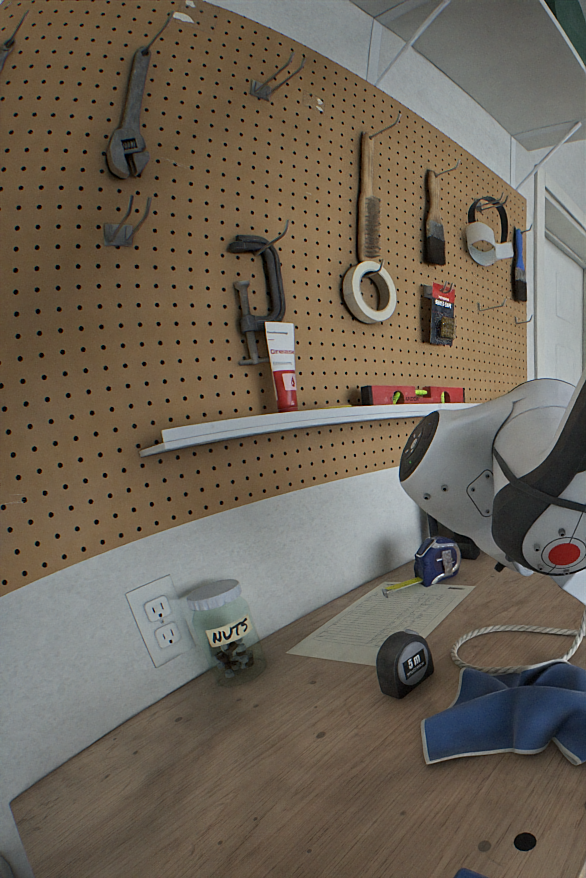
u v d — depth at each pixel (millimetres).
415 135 565
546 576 859
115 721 395
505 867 304
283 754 394
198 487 455
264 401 517
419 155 598
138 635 422
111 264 249
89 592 351
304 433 602
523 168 955
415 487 338
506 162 877
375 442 757
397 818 339
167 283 323
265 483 557
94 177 174
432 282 770
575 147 1185
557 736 429
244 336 452
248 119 295
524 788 378
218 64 204
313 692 495
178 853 268
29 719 283
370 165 498
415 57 475
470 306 912
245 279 419
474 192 784
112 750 357
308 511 672
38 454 250
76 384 268
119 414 328
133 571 405
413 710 474
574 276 1774
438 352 856
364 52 383
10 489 229
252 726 428
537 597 765
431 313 754
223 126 272
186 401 406
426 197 663
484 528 390
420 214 669
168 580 452
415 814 344
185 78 183
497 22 418
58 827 248
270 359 465
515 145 877
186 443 361
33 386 222
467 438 329
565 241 1509
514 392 334
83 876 218
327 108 385
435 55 491
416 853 309
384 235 612
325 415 540
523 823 343
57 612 314
